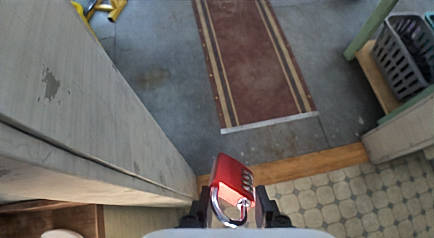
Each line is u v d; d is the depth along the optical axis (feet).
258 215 0.536
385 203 3.734
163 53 5.171
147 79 4.926
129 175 0.979
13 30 0.406
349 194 3.840
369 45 4.559
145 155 1.220
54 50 0.553
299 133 4.307
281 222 0.442
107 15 5.759
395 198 3.750
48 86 0.507
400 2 5.562
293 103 4.532
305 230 0.342
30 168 0.454
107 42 5.396
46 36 0.524
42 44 0.504
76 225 1.277
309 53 4.984
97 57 0.831
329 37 5.135
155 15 5.643
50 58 0.531
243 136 4.340
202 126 4.458
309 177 3.994
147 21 5.579
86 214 1.299
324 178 3.972
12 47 0.401
